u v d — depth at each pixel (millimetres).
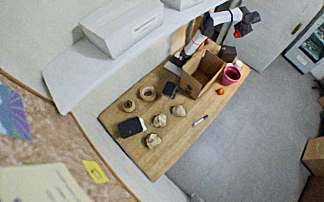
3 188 80
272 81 2039
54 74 389
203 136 1710
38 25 295
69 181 201
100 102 852
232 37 1939
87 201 197
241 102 1887
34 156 166
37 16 274
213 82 1010
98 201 225
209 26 665
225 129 1738
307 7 868
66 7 327
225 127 1749
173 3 488
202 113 916
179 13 498
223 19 641
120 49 389
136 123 817
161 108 933
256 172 1492
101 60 403
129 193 379
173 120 900
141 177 687
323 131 1635
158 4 380
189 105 939
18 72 289
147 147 833
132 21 347
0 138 119
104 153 523
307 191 1185
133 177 579
